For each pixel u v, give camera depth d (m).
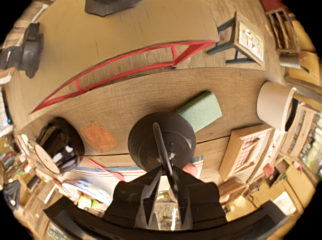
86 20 0.143
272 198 0.842
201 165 0.303
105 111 0.226
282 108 0.121
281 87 0.125
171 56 0.811
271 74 0.173
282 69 0.694
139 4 0.140
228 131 0.253
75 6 0.103
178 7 0.145
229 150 0.258
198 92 0.210
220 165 0.313
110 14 0.147
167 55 0.807
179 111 0.207
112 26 0.165
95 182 0.359
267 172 0.339
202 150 0.277
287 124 0.146
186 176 0.081
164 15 0.158
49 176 0.433
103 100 0.215
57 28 0.127
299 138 0.232
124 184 0.056
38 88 0.207
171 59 0.823
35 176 0.415
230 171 0.243
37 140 0.137
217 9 0.530
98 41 0.179
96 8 0.124
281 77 0.759
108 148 0.271
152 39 0.186
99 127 0.243
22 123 1.068
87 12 0.127
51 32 0.126
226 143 0.271
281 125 0.131
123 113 0.229
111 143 0.263
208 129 0.248
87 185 0.292
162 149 0.086
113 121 0.236
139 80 0.200
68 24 0.134
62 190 0.518
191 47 0.307
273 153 0.347
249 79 0.190
